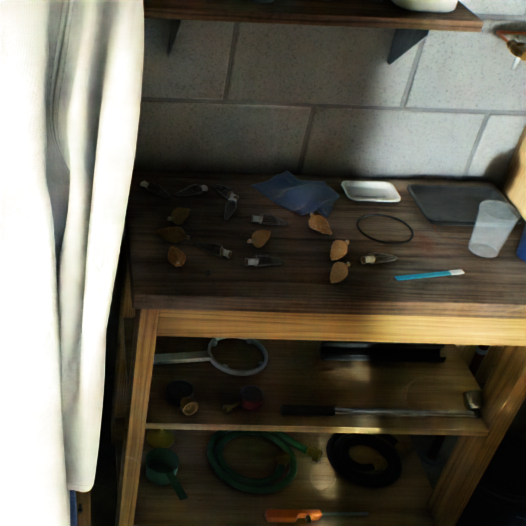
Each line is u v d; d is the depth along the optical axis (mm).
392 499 2063
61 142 416
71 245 440
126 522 1953
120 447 2161
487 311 1500
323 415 1763
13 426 529
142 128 1783
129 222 1658
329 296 1485
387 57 1686
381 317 1544
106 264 442
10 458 551
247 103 1752
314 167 1851
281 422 1751
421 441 2397
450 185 1807
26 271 452
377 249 1620
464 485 1877
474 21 1444
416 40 1544
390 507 2042
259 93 1733
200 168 1848
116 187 411
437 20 1442
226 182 1812
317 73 1706
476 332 1572
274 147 1817
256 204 1740
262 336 1572
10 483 568
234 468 2121
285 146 1815
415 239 1657
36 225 433
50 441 538
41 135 398
